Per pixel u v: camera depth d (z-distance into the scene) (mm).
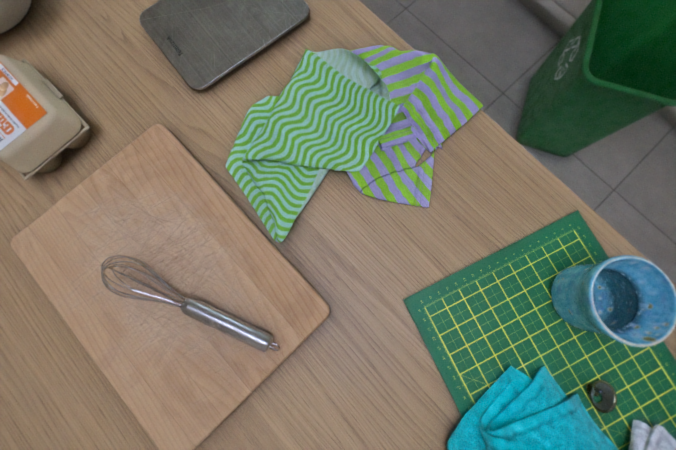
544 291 451
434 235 471
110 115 516
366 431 420
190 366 418
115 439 421
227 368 417
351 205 482
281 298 434
